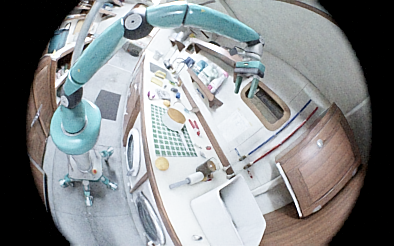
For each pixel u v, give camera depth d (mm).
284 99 584
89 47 106
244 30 202
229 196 543
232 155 816
